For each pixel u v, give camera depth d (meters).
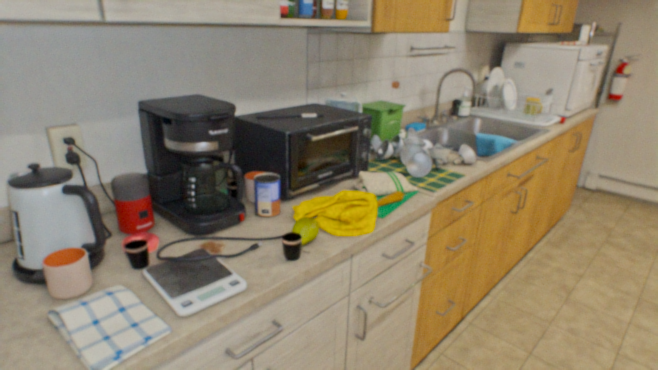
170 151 1.162
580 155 3.069
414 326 1.612
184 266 0.947
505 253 2.315
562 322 2.218
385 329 1.430
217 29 1.348
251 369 0.963
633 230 3.257
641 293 2.485
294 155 1.264
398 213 1.286
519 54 2.782
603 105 3.816
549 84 2.705
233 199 1.246
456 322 2.016
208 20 0.965
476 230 1.861
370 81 1.992
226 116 1.033
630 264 2.786
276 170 1.315
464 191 1.633
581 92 2.705
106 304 0.807
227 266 0.985
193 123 1.012
